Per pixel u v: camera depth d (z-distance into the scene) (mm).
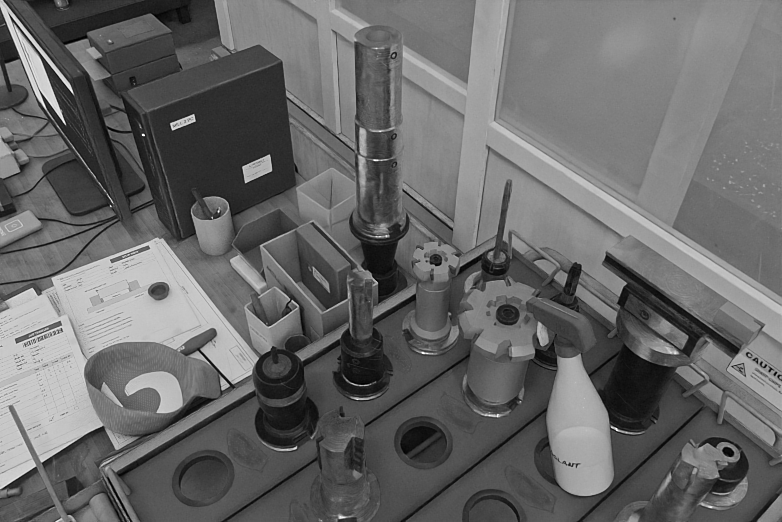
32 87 1677
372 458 1007
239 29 2460
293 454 1010
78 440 1139
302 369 947
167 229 1507
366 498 932
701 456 767
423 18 2082
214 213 1463
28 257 1441
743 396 1100
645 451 1019
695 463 762
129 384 1215
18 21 1397
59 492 1025
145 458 1033
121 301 1351
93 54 1816
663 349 876
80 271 1408
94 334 1292
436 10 2122
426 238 1899
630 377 966
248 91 1369
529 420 1055
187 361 1201
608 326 1188
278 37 2245
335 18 1889
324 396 1082
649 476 990
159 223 1520
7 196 1535
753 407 1089
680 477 784
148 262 1429
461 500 962
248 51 1405
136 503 954
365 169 1128
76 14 3426
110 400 1078
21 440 1108
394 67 1004
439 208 1926
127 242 1477
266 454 1010
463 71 1960
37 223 1493
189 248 1465
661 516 836
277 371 932
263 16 2264
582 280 1285
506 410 1049
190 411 1181
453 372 1117
